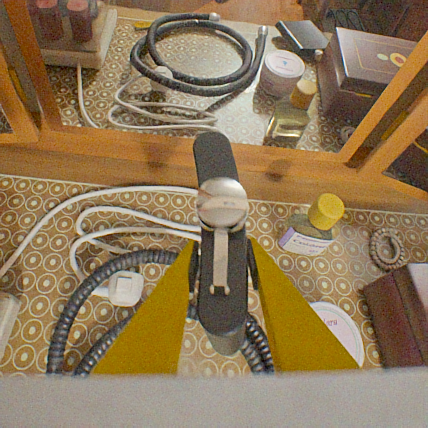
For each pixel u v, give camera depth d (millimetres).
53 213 422
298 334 88
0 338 311
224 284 131
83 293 336
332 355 79
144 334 92
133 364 80
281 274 122
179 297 110
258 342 348
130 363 80
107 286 358
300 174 500
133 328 94
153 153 477
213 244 145
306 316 95
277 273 123
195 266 140
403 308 337
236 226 141
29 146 480
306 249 405
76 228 413
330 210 349
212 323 127
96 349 324
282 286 113
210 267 140
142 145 464
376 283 381
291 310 99
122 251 401
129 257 356
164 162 493
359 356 318
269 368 335
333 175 498
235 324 126
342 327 333
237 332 127
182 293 113
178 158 483
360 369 74
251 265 133
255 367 333
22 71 410
